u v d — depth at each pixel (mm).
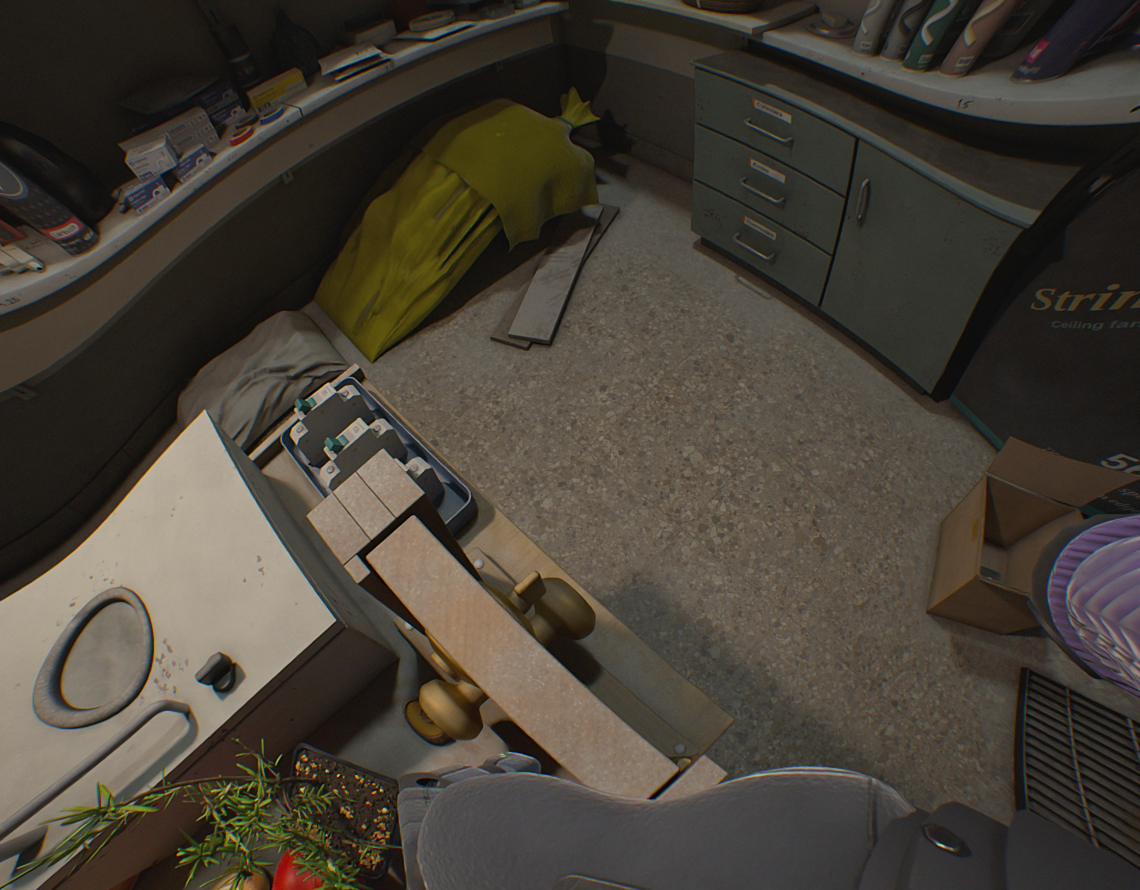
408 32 1154
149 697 340
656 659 465
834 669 1110
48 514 1378
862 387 1463
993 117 770
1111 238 882
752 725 1077
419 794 124
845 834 59
